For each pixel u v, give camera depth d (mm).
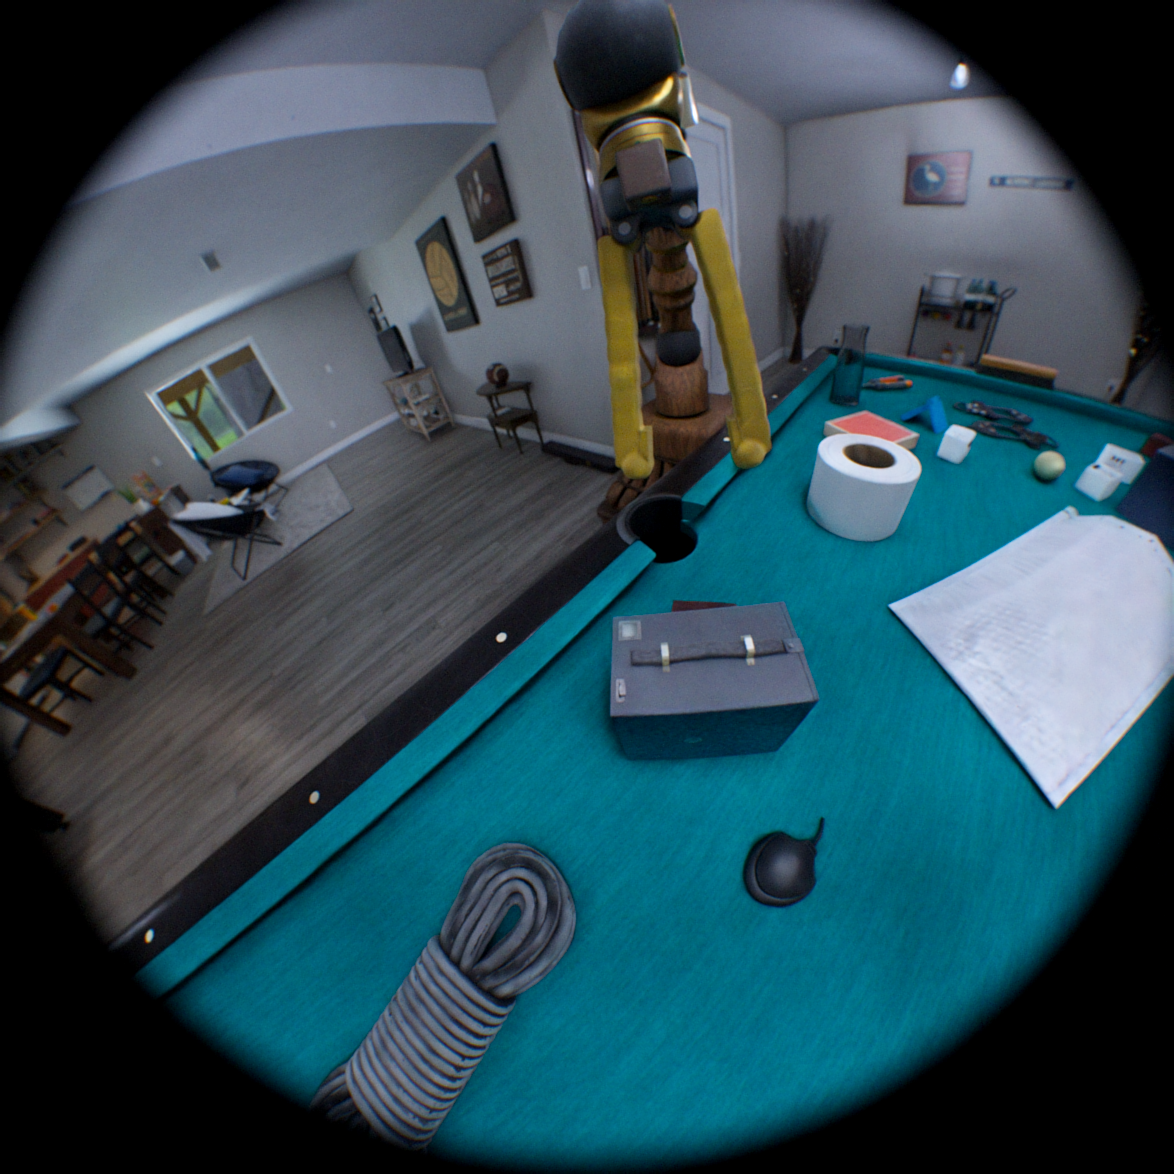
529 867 236
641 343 1891
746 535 509
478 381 2984
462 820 295
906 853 189
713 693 223
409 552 2038
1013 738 204
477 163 1403
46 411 1677
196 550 2135
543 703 381
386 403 4874
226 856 241
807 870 199
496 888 228
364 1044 131
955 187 1497
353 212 1666
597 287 1541
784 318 3253
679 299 797
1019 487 431
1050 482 416
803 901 192
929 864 177
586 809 287
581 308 1696
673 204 186
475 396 3206
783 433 720
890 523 416
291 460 4183
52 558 2216
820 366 917
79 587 1455
